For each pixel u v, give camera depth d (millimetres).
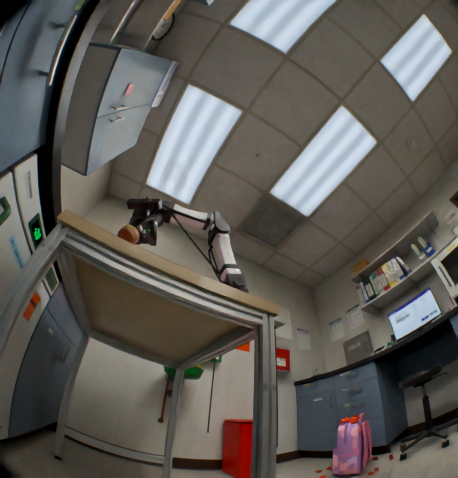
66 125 708
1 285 224
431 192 1732
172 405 790
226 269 698
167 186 2027
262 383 377
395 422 868
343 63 1087
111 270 377
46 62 111
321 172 1854
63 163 870
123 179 1948
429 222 1564
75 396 768
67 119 685
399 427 842
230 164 1853
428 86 966
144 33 617
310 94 1343
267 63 1184
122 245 395
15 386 229
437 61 694
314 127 1550
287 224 2319
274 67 1206
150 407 1045
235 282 657
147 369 1238
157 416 1022
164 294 421
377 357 1212
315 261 2718
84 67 502
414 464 291
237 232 2434
